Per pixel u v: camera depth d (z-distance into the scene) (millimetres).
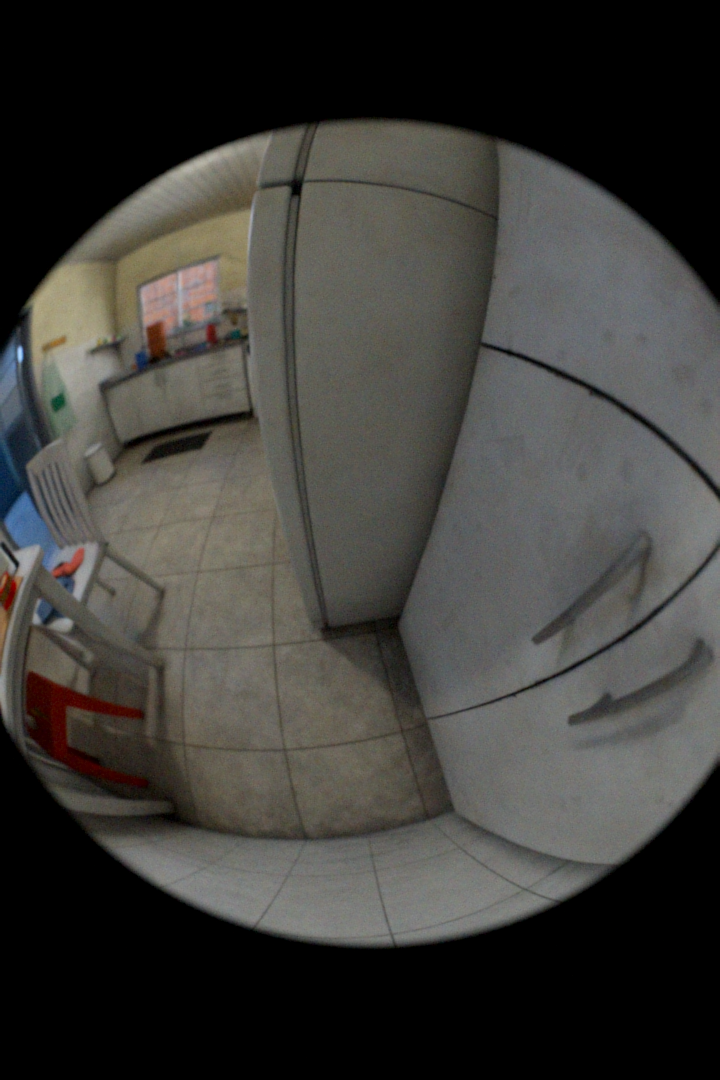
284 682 782
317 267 200
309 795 504
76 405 1047
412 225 162
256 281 193
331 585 705
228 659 807
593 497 167
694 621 67
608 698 132
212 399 2032
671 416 76
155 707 592
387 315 269
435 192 110
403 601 884
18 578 154
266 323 242
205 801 392
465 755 402
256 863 183
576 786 124
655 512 108
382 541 615
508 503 286
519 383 224
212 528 1265
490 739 322
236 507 1396
